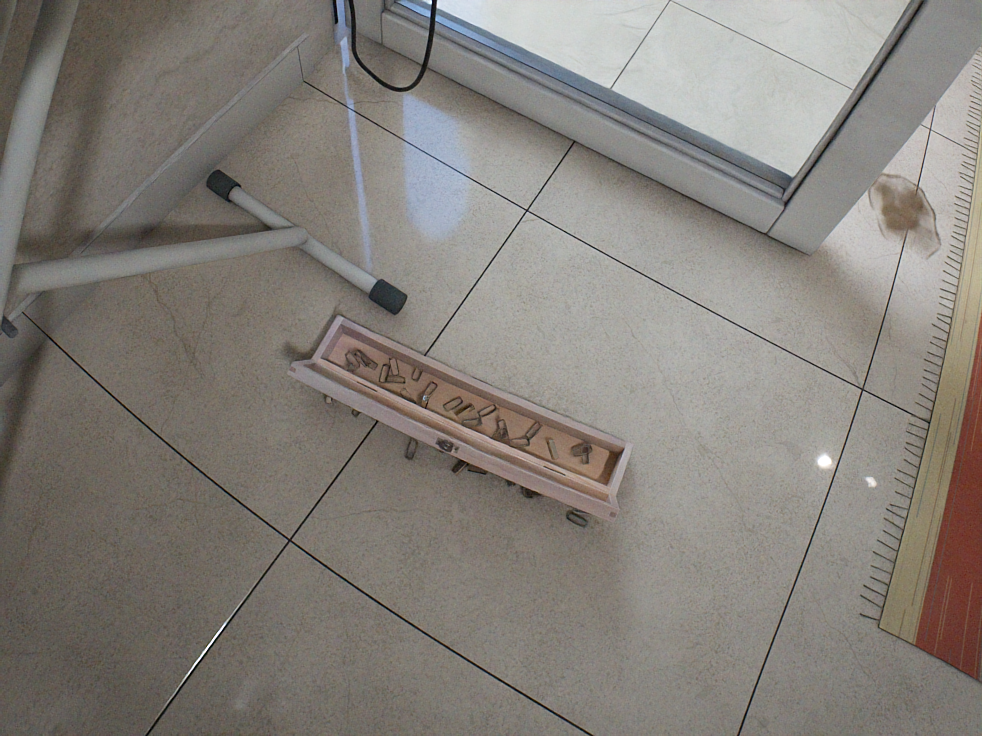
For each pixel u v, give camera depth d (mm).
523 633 792
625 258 1158
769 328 1099
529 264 1134
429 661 759
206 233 1100
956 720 751
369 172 1209
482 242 1150
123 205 1010
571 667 769
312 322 1032
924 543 886
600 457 947
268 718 698
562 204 1211
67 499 817
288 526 845
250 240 941
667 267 1154
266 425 927
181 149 1084
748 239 1201
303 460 904
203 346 985
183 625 747
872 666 784
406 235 1143
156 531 813
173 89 1015
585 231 1182
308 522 852
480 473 920
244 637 749
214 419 921
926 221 1257
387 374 993
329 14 1313
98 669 704
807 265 1178
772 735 731
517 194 1214
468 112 1311
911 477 952
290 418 938
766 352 1073
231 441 905
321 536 843
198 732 680
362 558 832
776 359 1066
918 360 1078
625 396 1012
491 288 1101
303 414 944
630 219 1205
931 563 868
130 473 854
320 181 1187
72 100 843
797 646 798
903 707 756
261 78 1195
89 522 804
